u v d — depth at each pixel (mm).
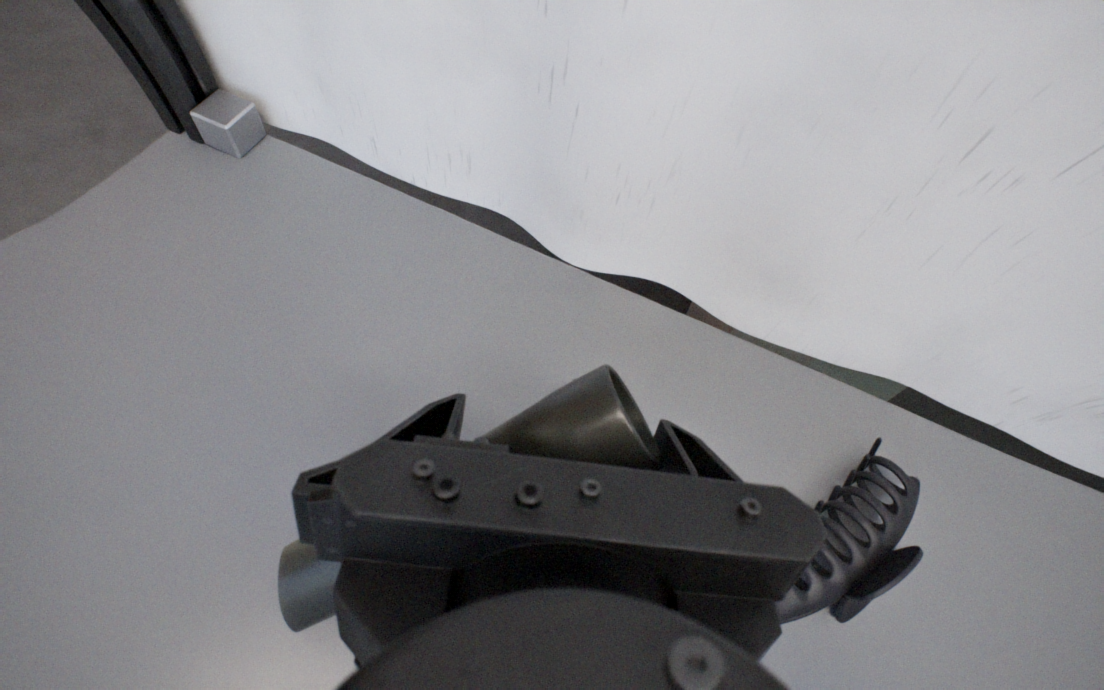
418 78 301
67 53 1528
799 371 332
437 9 265
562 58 251
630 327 335
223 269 328
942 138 207
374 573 142
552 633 63
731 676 59
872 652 260
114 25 316
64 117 1420
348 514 134
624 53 233
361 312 323
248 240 340
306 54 326
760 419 314
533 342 324
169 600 243
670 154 271
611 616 65
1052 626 276
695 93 242
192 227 340
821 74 213
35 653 235
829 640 261
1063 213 218
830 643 260
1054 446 314
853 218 250
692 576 147
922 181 224
